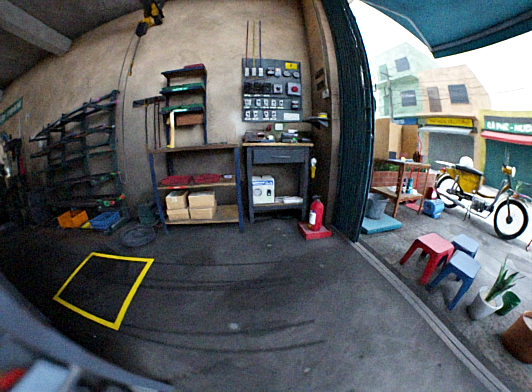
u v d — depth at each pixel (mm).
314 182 1837
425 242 792
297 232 1524
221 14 1108
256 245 1327
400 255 1043
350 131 1222
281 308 730
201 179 1398
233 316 675
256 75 1481
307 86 1600
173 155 1647
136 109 1405
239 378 327
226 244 1335
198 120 1420
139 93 1348
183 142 1622
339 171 1453
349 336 510
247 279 950
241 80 1496
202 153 1690
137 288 756
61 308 302
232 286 887
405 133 1808
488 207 902
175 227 1594
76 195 1531
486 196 996
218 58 1369
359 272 946
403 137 1860
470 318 243
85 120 1240
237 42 1321
